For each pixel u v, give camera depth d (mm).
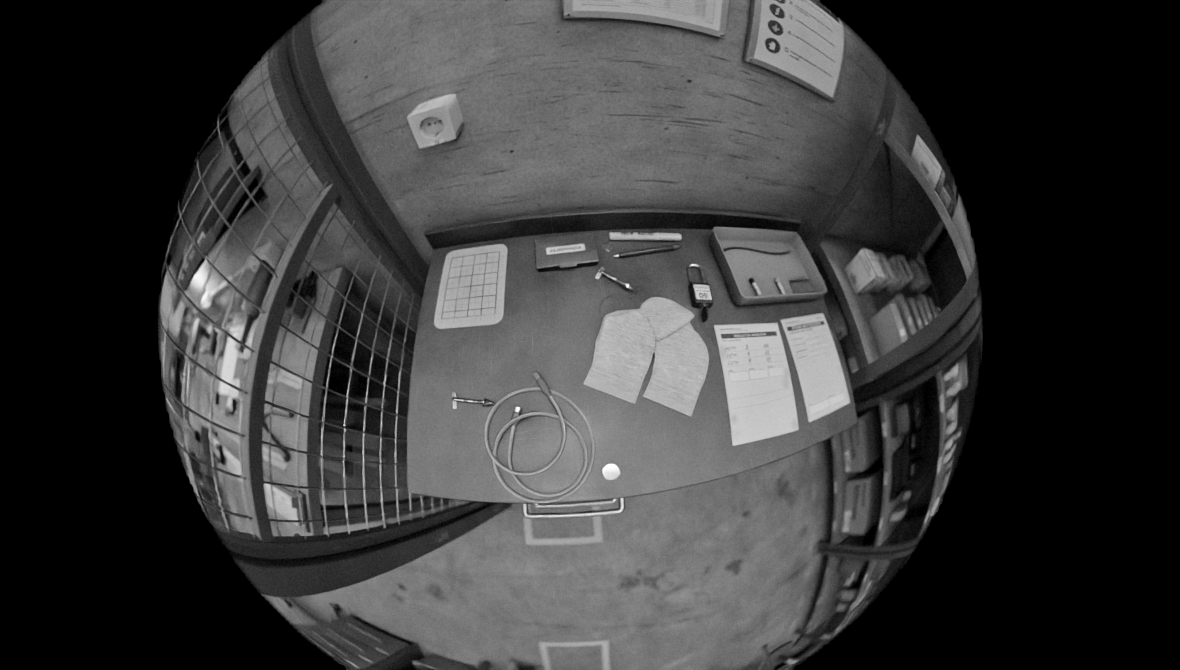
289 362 491
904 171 269
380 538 310
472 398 435
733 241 549
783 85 261
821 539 833
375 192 401
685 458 382
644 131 409
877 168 328
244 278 530
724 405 412
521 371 452
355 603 719
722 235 537
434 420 420
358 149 352
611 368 446
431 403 432
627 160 468
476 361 462
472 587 919
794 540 889
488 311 498
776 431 382
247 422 142
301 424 424
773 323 468
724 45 227
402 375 1413
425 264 624
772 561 859
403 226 558
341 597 711
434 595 871
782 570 810
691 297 488
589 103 360
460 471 385
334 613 541
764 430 386
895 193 364
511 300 509
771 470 1105
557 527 1078
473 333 484
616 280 507
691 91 325
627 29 233
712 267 526
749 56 226
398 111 314
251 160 224
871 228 540
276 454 377
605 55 279
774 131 362
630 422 411
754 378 426
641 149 445
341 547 215
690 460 379
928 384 518
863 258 408
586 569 976
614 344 461
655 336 449
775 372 427
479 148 421
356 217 372
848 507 746
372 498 1104
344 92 236
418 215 539
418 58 237
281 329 537
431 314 504
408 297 822
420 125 315
